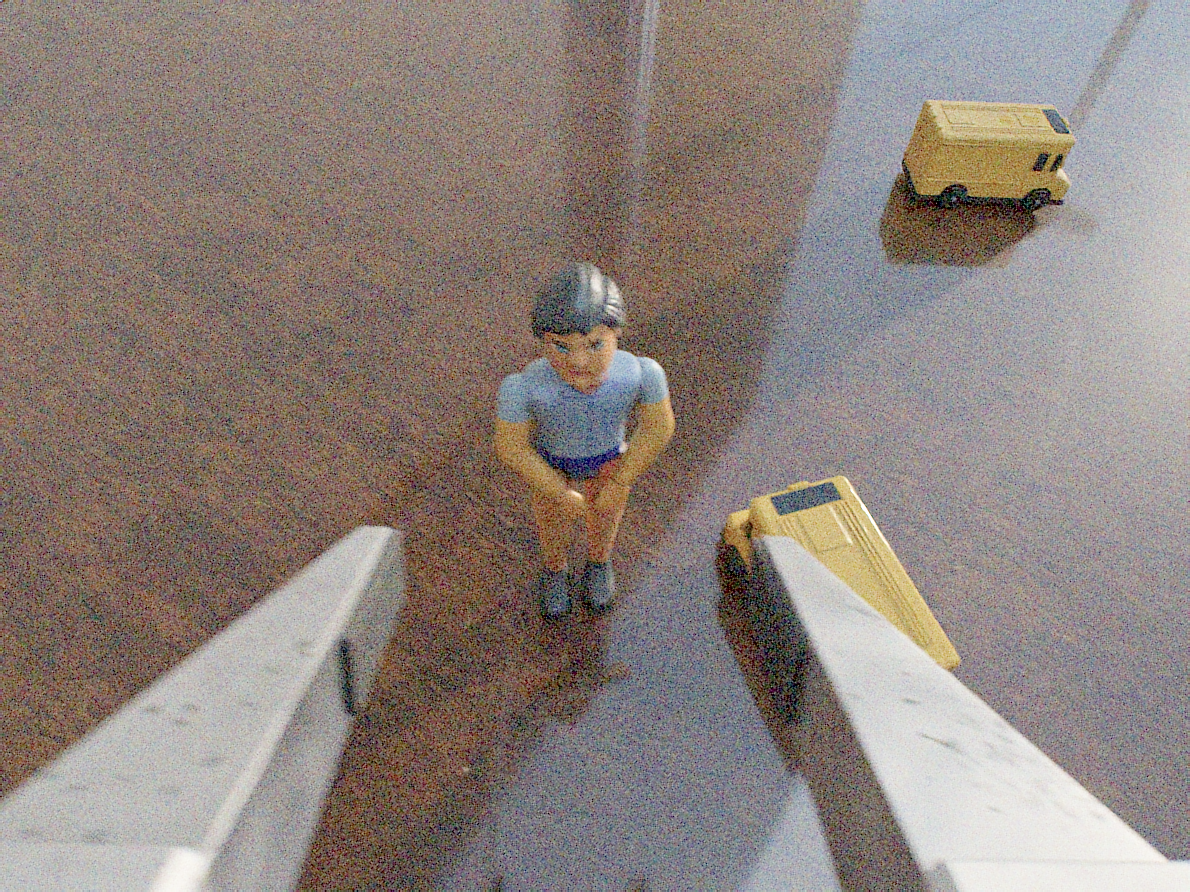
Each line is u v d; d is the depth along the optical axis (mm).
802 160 502
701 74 564
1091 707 290
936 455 360
